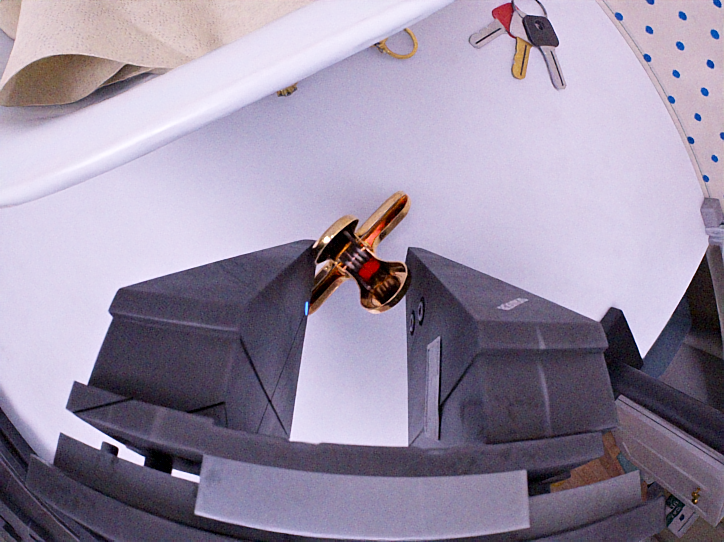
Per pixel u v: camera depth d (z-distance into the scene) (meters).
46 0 0.057
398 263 0.132
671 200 0.200
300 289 0.109
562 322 0.055
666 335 0.768
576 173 0.185
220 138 0.158
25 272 0.148
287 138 0.163
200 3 0.109
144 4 0.088
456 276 0.088
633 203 0.194
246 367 0.056
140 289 0.054
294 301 0.099
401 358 0.183
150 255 0.160
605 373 0.050
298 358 0.112
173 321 0.051
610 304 0.199
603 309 0.199
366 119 0.166
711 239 0.208
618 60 0.181
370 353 0.180
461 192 0.177
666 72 0.168
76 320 0.157
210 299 0.054
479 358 0.052
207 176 0.160
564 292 0.192
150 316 0.051
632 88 0.185
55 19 0.058
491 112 0.174
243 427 0.054
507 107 0.175
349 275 0.148
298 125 0.163
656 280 0.205
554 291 0.191
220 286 0.062
